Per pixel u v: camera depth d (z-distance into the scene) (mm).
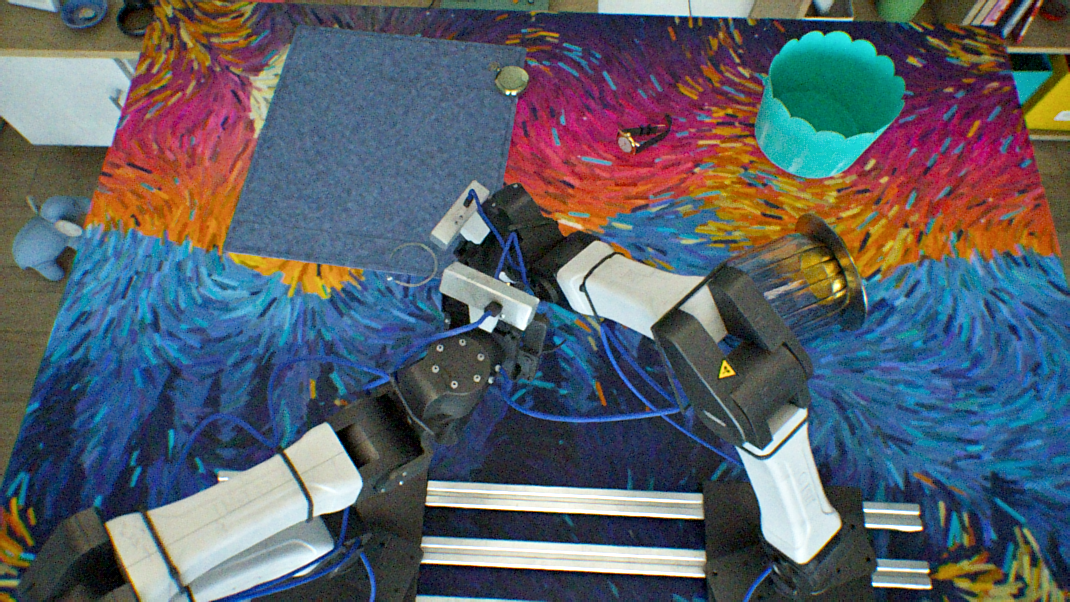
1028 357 1022
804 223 992
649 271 687
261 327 1049
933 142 1161
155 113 1196
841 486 956
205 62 1235
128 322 1054
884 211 1114
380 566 879
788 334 616
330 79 1214
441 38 1251
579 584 913
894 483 957
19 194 2171
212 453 980
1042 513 941
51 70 1821
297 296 1067
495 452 977
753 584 827
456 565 923
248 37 1255
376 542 890
